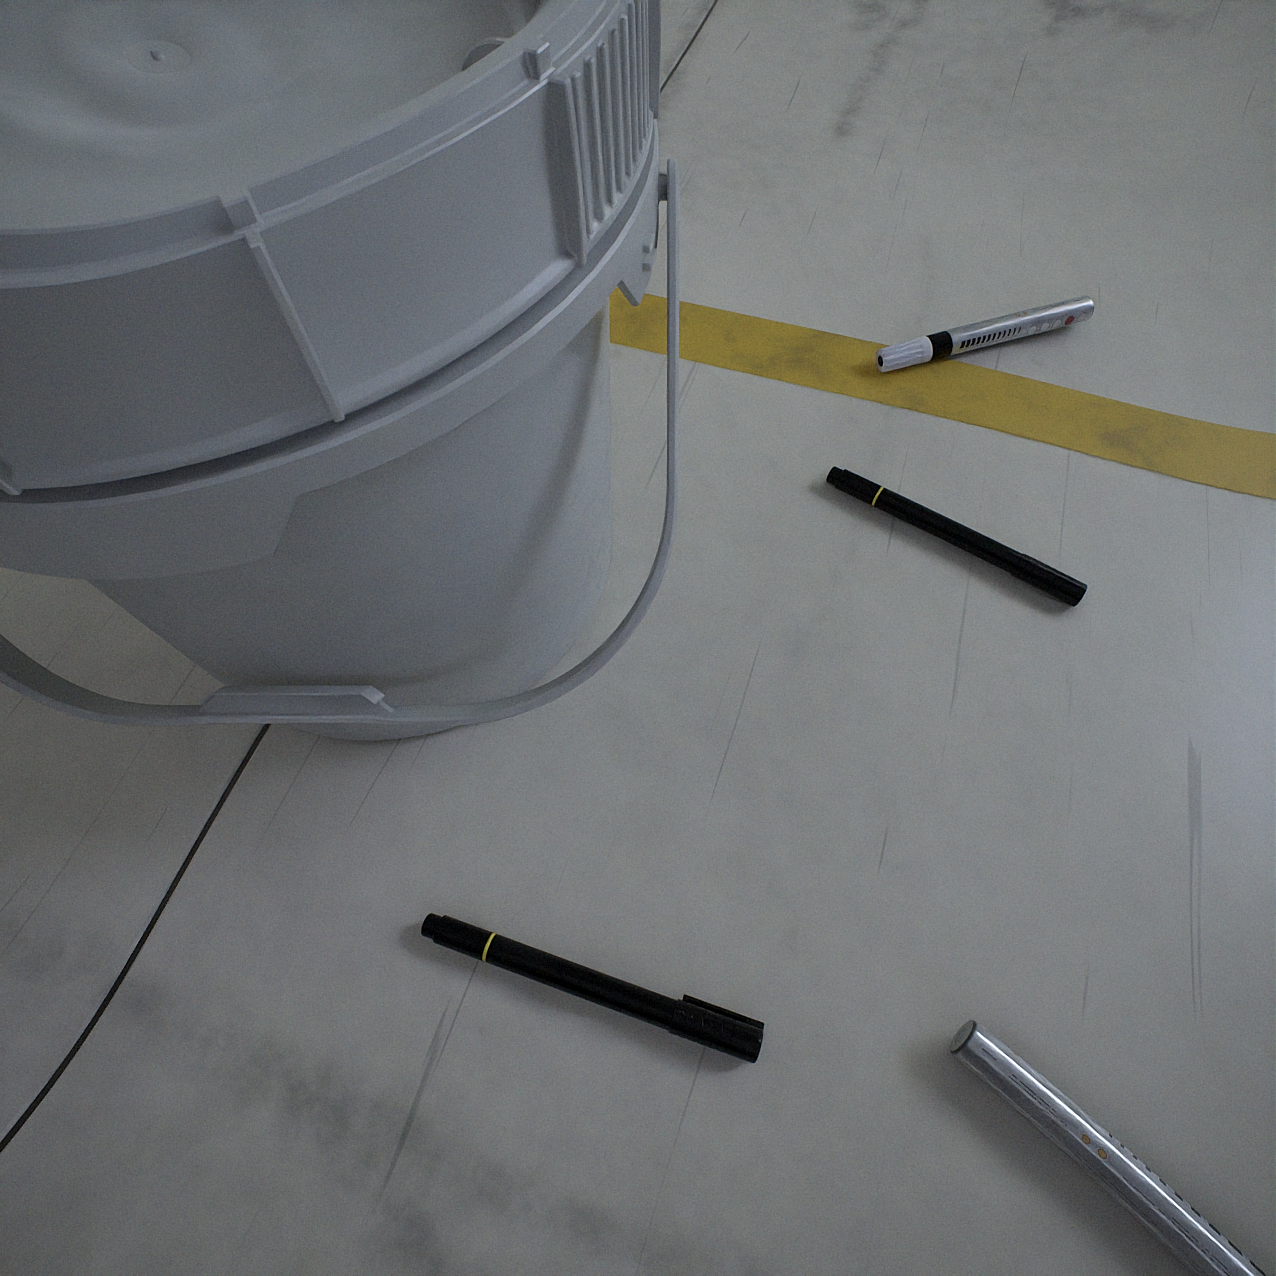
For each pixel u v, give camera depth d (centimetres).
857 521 38.8
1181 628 35.4
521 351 17.2
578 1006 28.7
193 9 20.8
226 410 14.5
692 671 35.1
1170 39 58.4
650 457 41.3
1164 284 46.8
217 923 30.5
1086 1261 24.8
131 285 11.9
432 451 19.5
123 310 12.2
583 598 33.6
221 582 21.0
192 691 35.4
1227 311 45.4
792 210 51.2
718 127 56.5
